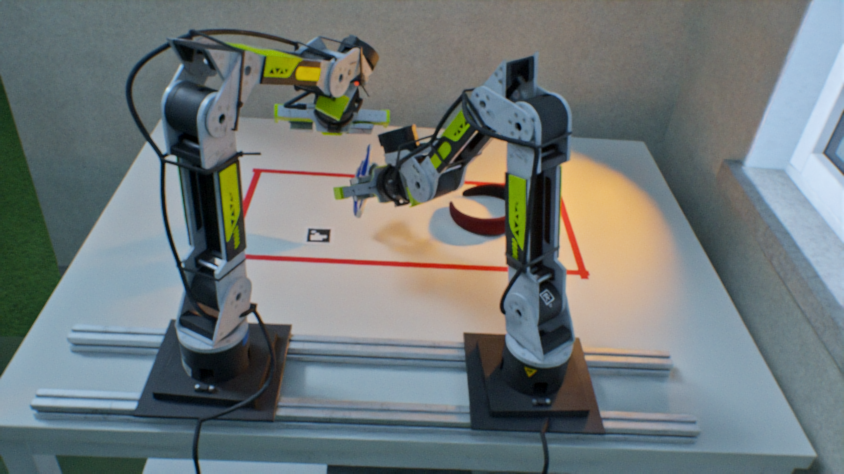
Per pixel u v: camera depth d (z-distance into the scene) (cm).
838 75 127.0
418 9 164.5
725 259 148.1
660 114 180.9
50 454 100.2
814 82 131.1
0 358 218.2
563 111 83.4
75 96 177.5
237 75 78.0
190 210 87.7
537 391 99.7
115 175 191.6
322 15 165.3
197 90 77.1
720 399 107.9
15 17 165.4
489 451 99.2
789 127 136.7
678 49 170.4
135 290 118.0
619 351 110.4
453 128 92.9
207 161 79.1
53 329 109.5
